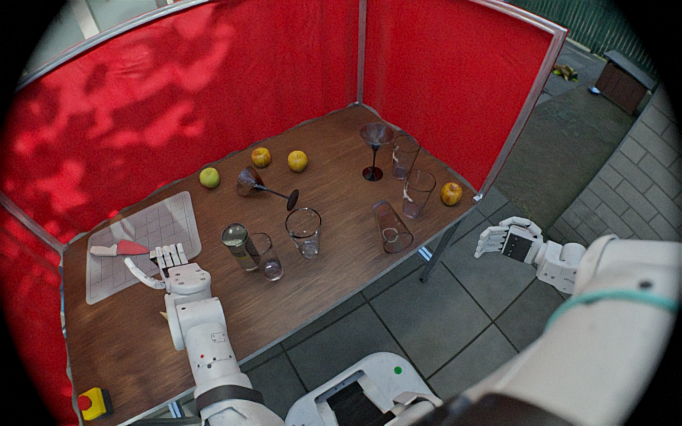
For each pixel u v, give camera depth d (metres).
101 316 0.648
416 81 0.897
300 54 0.908
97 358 0.574
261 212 0.866
